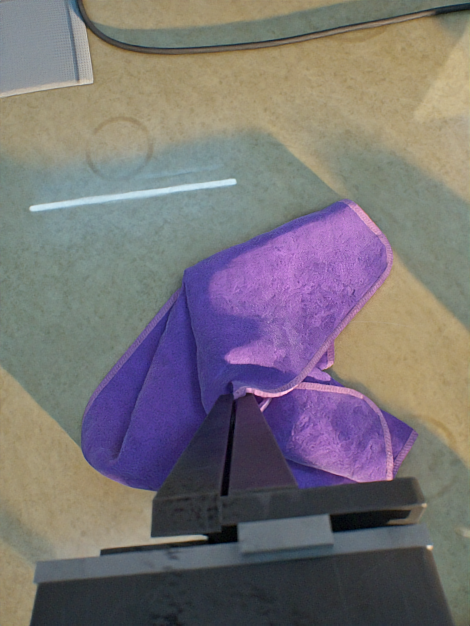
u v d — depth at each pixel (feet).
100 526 0.771
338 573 0.337
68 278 0.831
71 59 0.880
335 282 0.777
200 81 0.859
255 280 0.762
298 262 0.771
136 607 0.338
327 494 0.364
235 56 0.860
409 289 0.780
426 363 0.762
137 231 0.832
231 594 0.336
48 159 0.864
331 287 0.777
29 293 0.833
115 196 0.844
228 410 0.617
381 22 0.835
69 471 0.787
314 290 0.777
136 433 0.687
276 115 0.839
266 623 0.321
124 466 0.673
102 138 0.861
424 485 0.739
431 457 0.743
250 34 0.864
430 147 0.808
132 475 0.679
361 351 0.773
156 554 0.364
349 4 0.856
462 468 0.737
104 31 0.889
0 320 0.831
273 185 0.822
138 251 0.827
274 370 0.717
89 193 0.849
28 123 0.877
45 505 0.783
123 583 0.351
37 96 0.883
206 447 0.496
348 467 0.691
